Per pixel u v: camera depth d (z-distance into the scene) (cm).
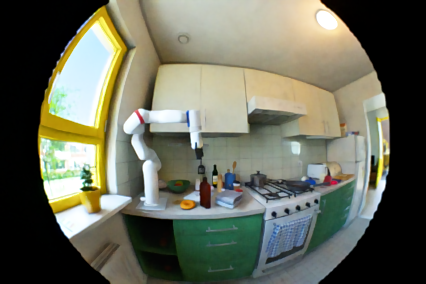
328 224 74.9
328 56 85.6
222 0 53.0
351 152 99.8
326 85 148.3
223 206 72.6
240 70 105.6
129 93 72.6
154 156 81.3
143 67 86.7
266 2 48.5
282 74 148.1
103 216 32.2
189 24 77.9
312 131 109.6
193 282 61.5
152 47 94.7
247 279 63.5
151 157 78.4
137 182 85.2
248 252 64.5
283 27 71.4
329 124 115.2
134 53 67.4
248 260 63.7
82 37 16.6
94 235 28.5
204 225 63.7
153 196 67.6
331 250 56.1
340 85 132.7
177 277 58.5
